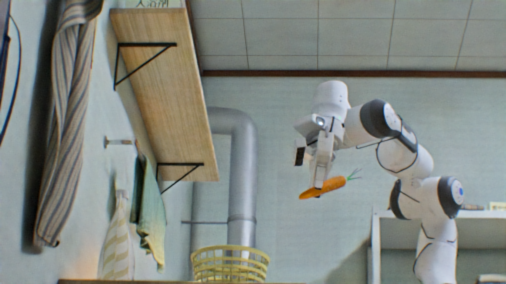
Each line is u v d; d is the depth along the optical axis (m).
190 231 4.226
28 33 1.772
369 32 4.218
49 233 1.761
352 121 2.547
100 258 2.054
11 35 1.669
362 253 4.164
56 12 1.970
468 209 3.898
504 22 4.106
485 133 4.364
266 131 4.419
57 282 1.987
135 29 2.549
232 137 4.034
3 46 1.428
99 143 2.393
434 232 2.813
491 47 4.291
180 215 3.899
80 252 2.192
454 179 2.790
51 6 1.930
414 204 2.816
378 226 3.819
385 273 4.122
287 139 4.398
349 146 2.594
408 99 4.451
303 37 4.272
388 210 3.903
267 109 4.463
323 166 2.415
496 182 4.265
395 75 4.490
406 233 3.986
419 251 2.816
